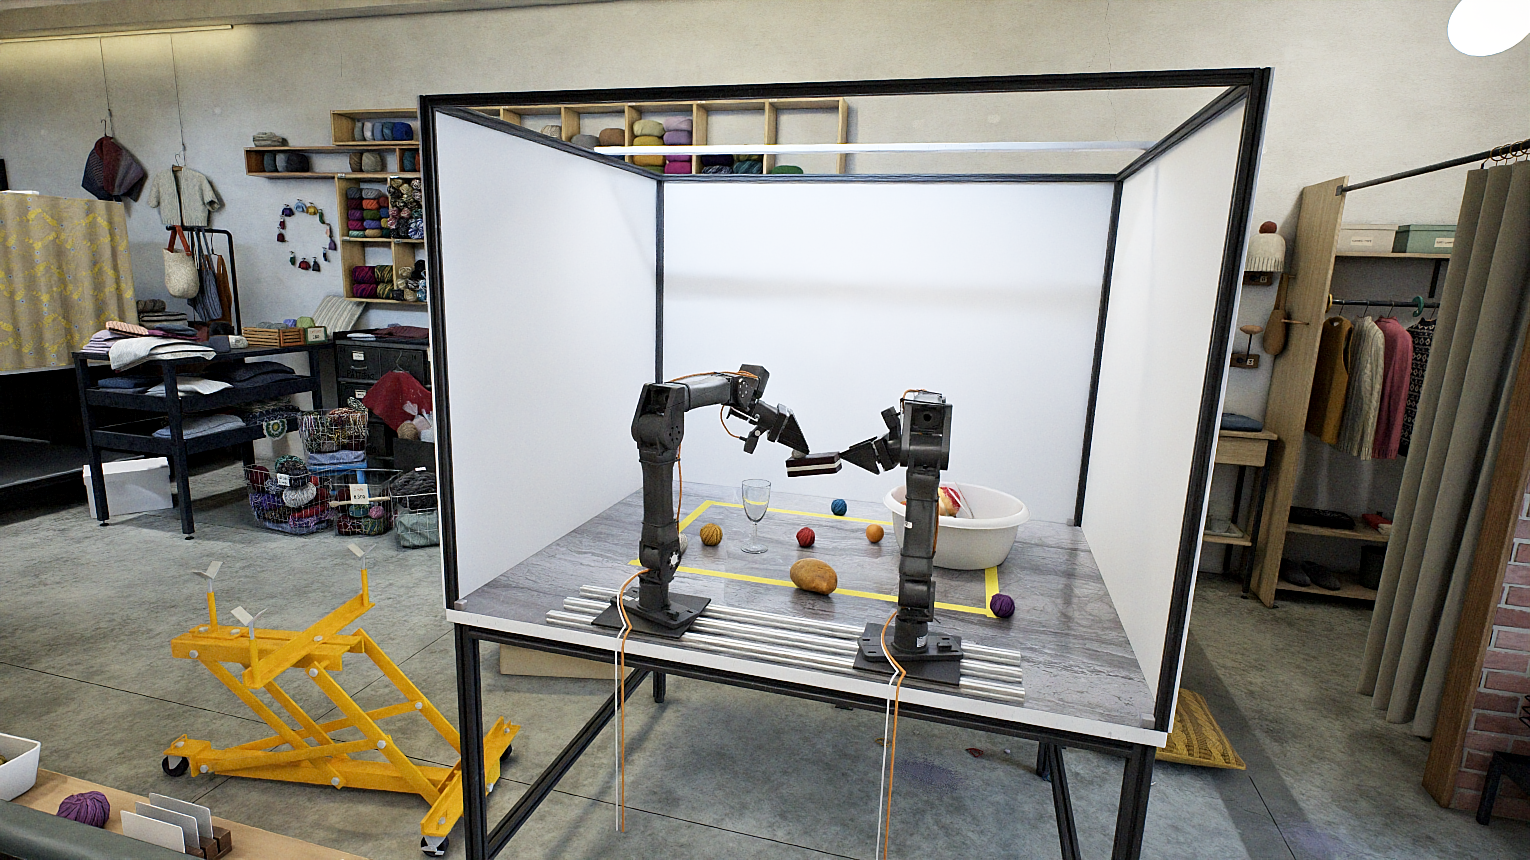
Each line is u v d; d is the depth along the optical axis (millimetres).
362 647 2211
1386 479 3921
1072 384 2231
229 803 2188
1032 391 2264
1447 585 2431
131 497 4574
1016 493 2331
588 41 4622
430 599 3556
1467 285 2317
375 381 5008
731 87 1243
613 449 2305
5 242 4178
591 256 2073
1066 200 2146
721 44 4415
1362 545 4005
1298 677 3110
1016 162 4113
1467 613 2305
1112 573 1777
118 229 4727
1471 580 2300
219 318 5239
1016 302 2231
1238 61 3763
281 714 2622
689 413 2576
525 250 1769
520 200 1733
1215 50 3780
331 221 5351
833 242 2343
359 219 5117
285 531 4356
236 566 3857
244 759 2206
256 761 2199
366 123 4948
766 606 1663
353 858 839
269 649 2124
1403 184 3676
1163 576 1349
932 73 4143
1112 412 1949
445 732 2298
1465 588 2339
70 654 2964
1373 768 2530
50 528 4294
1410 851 2158
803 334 2421
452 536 1576
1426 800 2378
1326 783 2444
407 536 4144
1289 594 3958
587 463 2152
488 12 4759
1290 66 3711
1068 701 1325
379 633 3215
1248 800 2350
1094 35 3907
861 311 2358
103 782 2257
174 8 5008
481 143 1583
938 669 1367
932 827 2188
